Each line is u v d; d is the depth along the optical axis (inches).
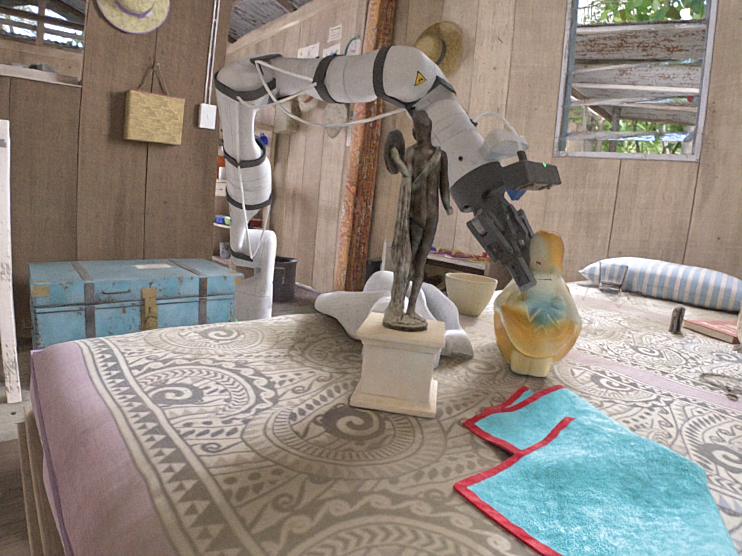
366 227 114.63
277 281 118.32
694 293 47.19
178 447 12.14
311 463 12.22
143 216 80.38
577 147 217.43
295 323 26.39
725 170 58.55
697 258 62.36
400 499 10.95
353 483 11.42
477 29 89.15
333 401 16.49
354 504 10.61
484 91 89.27
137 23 71.18
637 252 69.28
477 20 89.00
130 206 78.35
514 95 84.22
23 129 63.74
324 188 131.85
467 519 10.36
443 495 11.26
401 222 15.66
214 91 84.43
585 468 11.63
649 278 50.78
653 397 19.25
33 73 65.97
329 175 129.74
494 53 86.67
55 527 13.56
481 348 24.78
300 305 118.85
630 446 12.34
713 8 57.25
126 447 11.91
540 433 14.76
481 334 28.01
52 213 69.41
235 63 27.04
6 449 40.82
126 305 60.45
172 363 18.19
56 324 54.31
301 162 140.41
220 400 15.64
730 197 58.35
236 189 33.76
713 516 9.78
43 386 16.35
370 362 15.92
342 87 24.18
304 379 18.10
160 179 81.14
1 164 44.81
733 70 56.37
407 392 15.87
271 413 14.99
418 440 14.29
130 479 10.65
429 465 12.68
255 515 9.91
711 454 13.85
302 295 131.31
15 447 41.44
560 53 76.31
